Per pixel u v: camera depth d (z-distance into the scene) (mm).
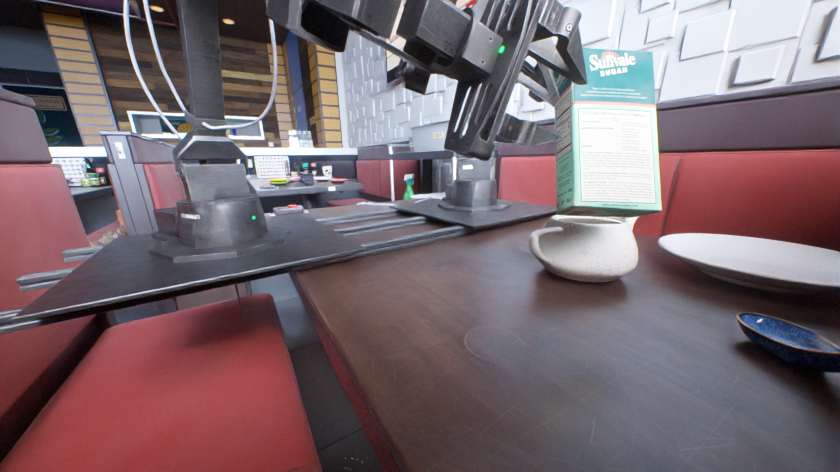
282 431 498
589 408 198
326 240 531
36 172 613
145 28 4380
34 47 4550
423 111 2451
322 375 1261
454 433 182
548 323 300
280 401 562
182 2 360
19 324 302
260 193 1851
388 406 203
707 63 985
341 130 4055
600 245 360
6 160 581
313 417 1055
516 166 1392
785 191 714
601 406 199
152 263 425
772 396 205
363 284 403
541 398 207
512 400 206
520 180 1381
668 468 159
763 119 749
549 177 1249
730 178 792
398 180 2642
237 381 612
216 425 509
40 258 563
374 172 3072
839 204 652
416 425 188
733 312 314
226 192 498
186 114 434
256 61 5176
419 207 878
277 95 5447
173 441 481
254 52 5132
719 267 355
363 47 3220
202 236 461
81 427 510
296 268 453
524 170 1354
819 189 672
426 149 1722
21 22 4297
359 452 925
